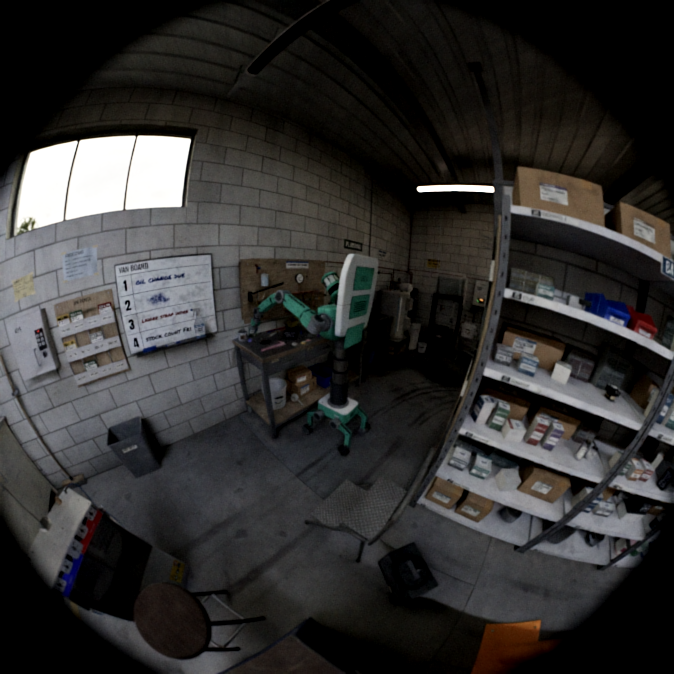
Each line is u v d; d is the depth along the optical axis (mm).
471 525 850
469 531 880
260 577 655
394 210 3365
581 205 278
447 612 383
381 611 480
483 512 821
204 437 1695
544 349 678
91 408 859
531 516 738
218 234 1421
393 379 3018
